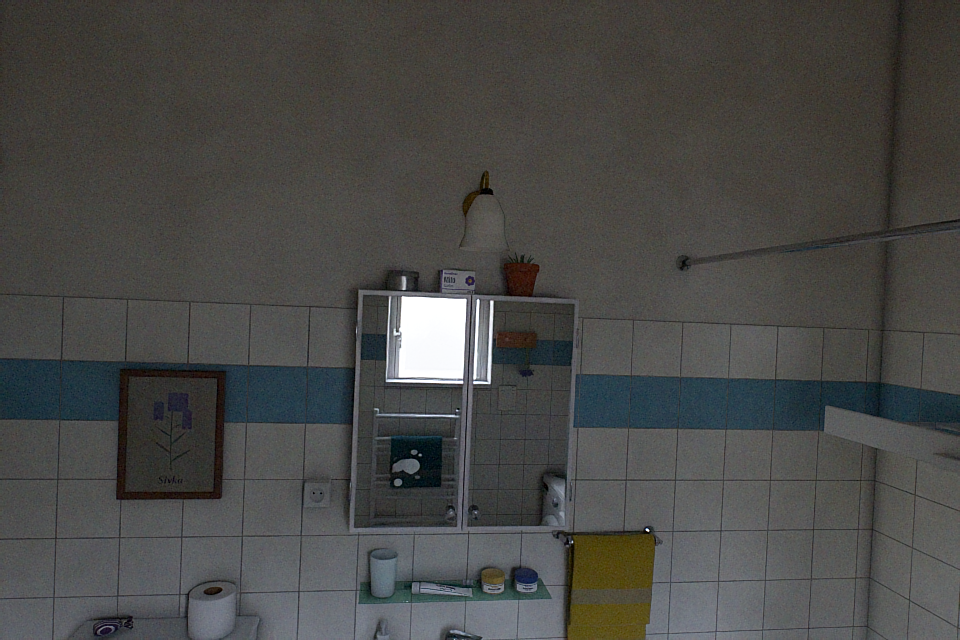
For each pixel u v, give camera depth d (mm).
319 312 1639
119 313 1567
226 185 1601
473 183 1695
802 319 1847
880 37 1864
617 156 1753
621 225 1759
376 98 1652
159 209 1579
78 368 1556
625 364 1766
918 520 1731
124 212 1567
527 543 1735
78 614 1569
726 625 1829
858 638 1894
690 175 1786
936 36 1740
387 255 1665
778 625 1854
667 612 1801
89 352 1559
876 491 1881
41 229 1540
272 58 1611
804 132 1835
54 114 1539
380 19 1649
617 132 1751
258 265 1617
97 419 1565
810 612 1868
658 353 1780
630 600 1684
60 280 1549
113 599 1580
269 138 1614
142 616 1591
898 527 1797
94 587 1573
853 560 1886
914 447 1214
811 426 1855
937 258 1708
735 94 1800
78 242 1553
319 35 1627
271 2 1608
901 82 1854
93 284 1560
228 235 1605
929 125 1751
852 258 1867
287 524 1639
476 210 1530
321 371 1643
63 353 1550
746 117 1807
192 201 1590
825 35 1838
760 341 1825
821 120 1842
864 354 1876
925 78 1770
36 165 1535
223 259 1604
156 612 1596
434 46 1671
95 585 1573
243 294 1614
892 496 1822
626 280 1765
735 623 1833
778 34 1816
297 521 1643
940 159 1711
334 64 1634
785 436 1844
